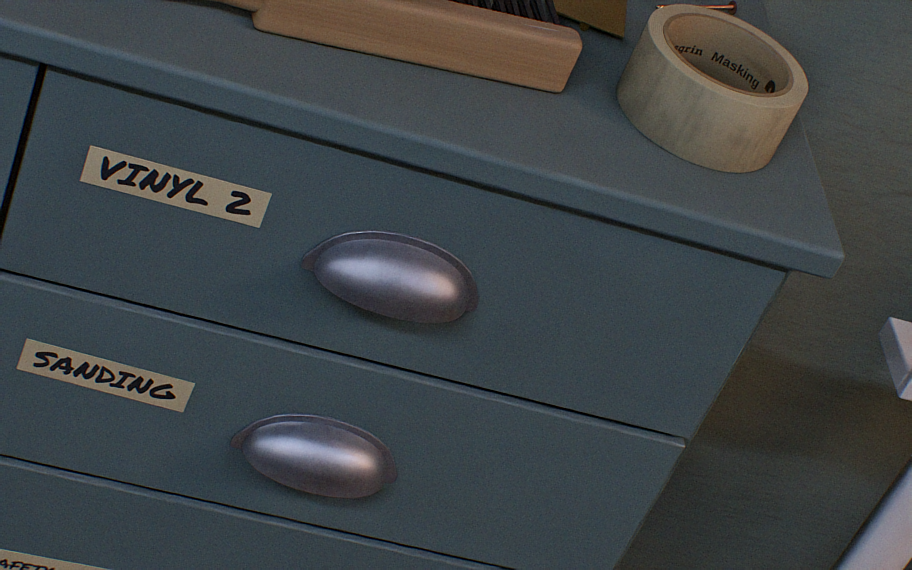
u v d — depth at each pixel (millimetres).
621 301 1095
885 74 1440
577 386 1134
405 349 1110
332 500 1184
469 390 1136
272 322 1094
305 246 1061
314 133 1003
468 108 1047
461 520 1199
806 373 1623
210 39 1008
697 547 1750
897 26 1414
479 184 1040
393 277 1050
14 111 998
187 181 1029
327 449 1134
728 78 1149
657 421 1154
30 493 1169
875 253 1546
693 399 1144
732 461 1684
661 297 1094
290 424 1137
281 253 1063
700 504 1715
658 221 1048
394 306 1055
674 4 1239
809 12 1403
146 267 1065
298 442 1132
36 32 959
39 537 1193
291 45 1032
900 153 1485
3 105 996
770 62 1126
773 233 1060
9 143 1010
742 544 1750
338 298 1085
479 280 1081
